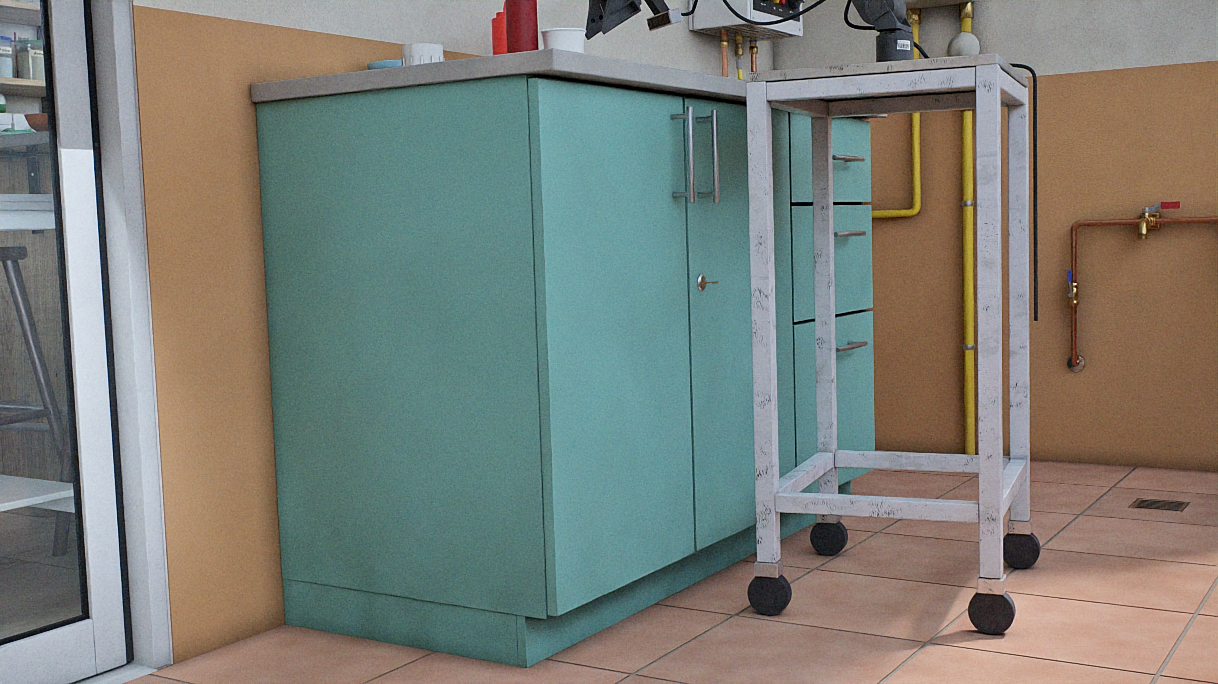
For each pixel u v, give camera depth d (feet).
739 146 7.973
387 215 6.771
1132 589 7.591
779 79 6.993
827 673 6.354
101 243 6.594
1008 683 6.139
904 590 7.721
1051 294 11.442
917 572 8.101
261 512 7.290
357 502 7.064
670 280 7.304
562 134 6.395
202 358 6.925
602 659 6.666
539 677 6.430
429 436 6.759
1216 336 10.783
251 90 7.152
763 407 7.195
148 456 6.678
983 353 6.720
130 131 6.548
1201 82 10.669
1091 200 11.197
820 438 8.492
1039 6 11.275
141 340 6.628
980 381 6.739
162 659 6.777
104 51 6.504
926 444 12.154
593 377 6.670
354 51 7.830
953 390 11.975
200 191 6.891
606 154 6.729
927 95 8.040
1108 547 8.552
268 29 7.261
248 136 7.157
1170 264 10.916
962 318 11.871
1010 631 6.901
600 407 6.730
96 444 6.594
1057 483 10.614
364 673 6.571
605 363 6.762
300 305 7.152
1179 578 7.784
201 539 6.943
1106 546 8.579
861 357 9.686
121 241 6.568
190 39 6.817
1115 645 6.625
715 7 11.057
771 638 6.914
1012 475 7.539
